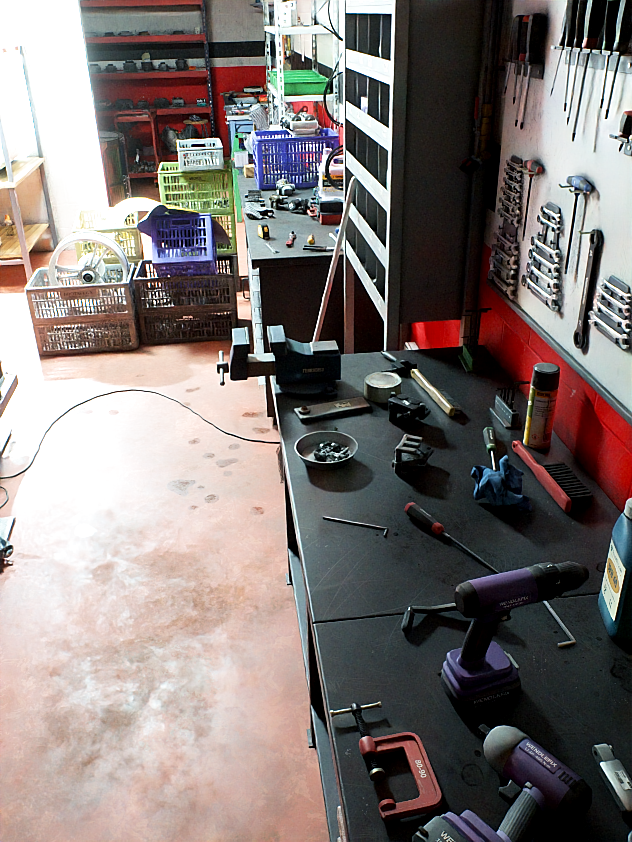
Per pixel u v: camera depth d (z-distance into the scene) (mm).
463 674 1155
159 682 2344
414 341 3389
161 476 3386
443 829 930
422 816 1024
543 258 1869
